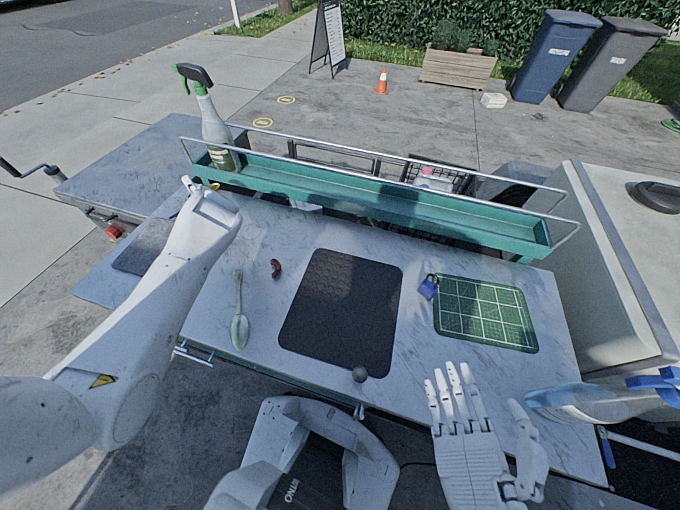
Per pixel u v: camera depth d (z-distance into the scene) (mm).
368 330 561
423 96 3555
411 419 468
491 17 4256
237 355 526
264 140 2710
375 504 759
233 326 547
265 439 849
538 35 3185
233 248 695
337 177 803
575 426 464
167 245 385
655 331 519
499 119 3193
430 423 462
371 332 558
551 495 618
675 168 2642
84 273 1646
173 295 342
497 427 460
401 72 4126
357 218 1307
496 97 3326
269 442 844
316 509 311
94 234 1850
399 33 4979
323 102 3332
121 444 265
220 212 444
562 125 3155
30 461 170
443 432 320
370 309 592
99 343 280
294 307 589
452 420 327
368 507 755
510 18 4274
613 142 2936
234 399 1239
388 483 790
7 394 162
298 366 515
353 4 4714
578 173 862
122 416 258
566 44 2947
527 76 3305
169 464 1081
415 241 730
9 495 167
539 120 3217
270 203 810
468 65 3536
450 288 634
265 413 895
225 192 836
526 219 711
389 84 3789
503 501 246
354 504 758
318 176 824
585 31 2814
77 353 271
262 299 604
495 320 585
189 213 403
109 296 596
